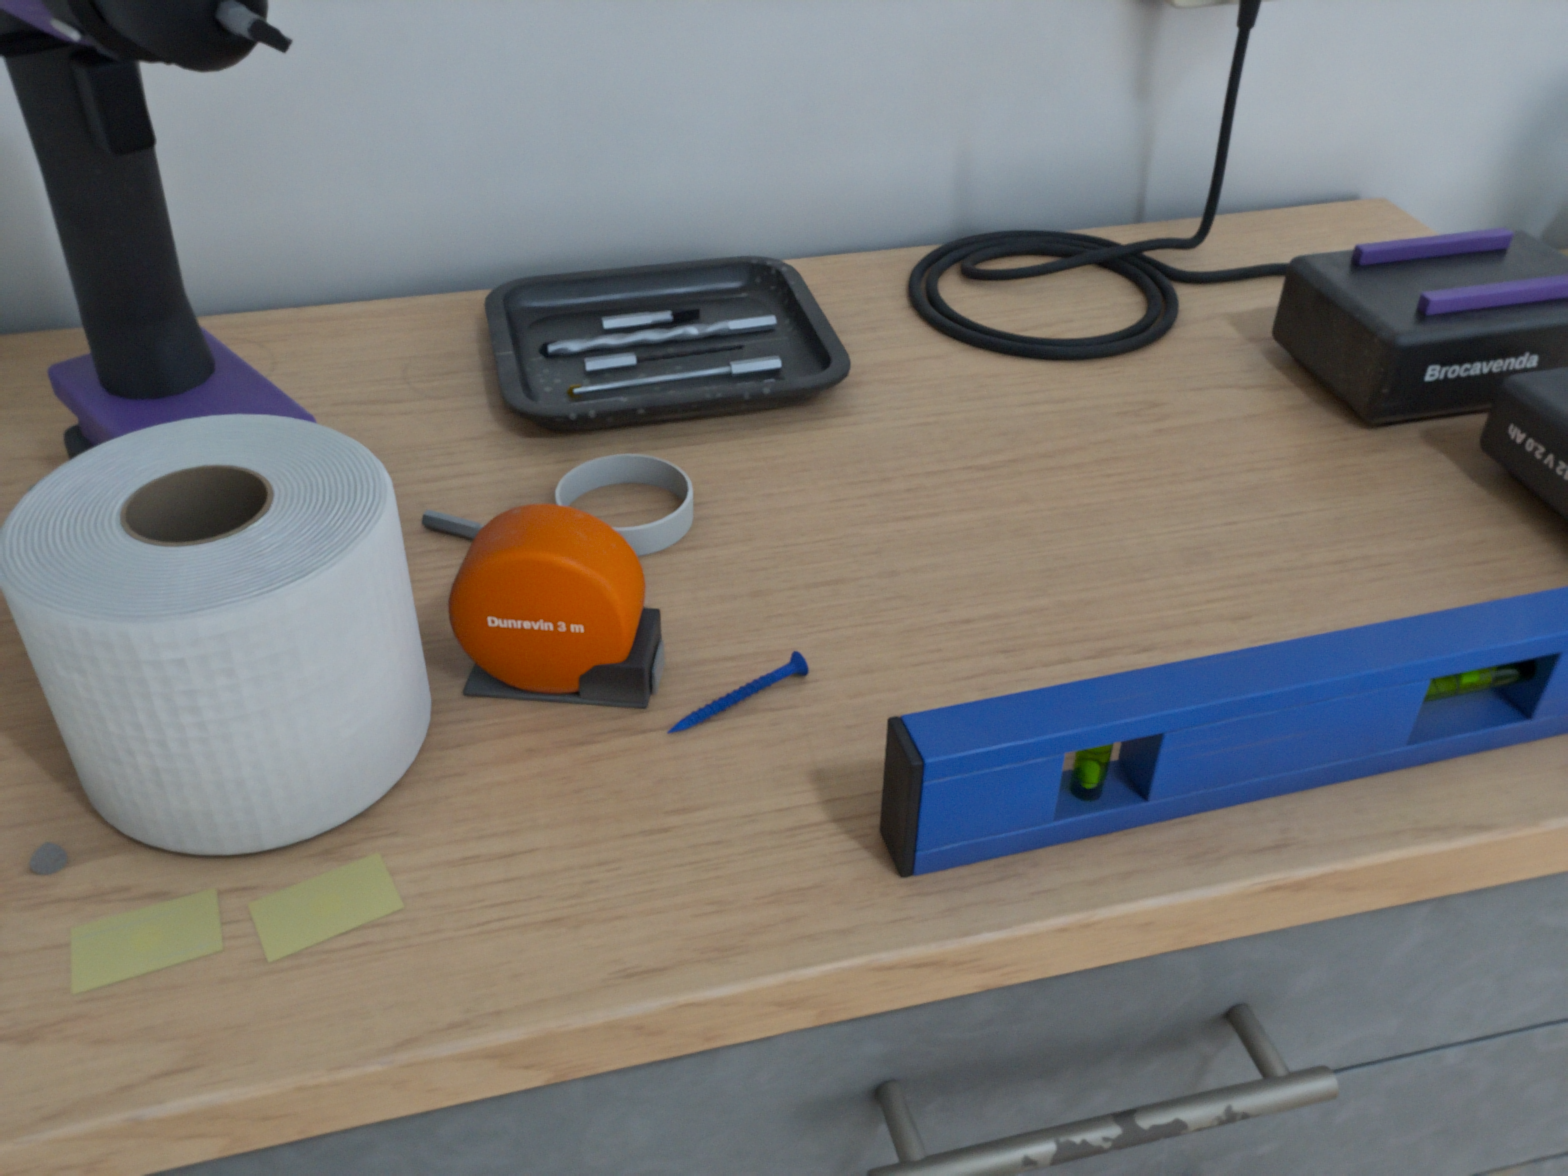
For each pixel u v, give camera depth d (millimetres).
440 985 406
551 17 702
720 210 783
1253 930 454
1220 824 458
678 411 645
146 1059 387
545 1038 398
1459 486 616
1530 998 547
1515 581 563
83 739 421
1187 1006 491
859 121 773
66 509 425
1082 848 450
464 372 688
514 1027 396
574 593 470
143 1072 384
